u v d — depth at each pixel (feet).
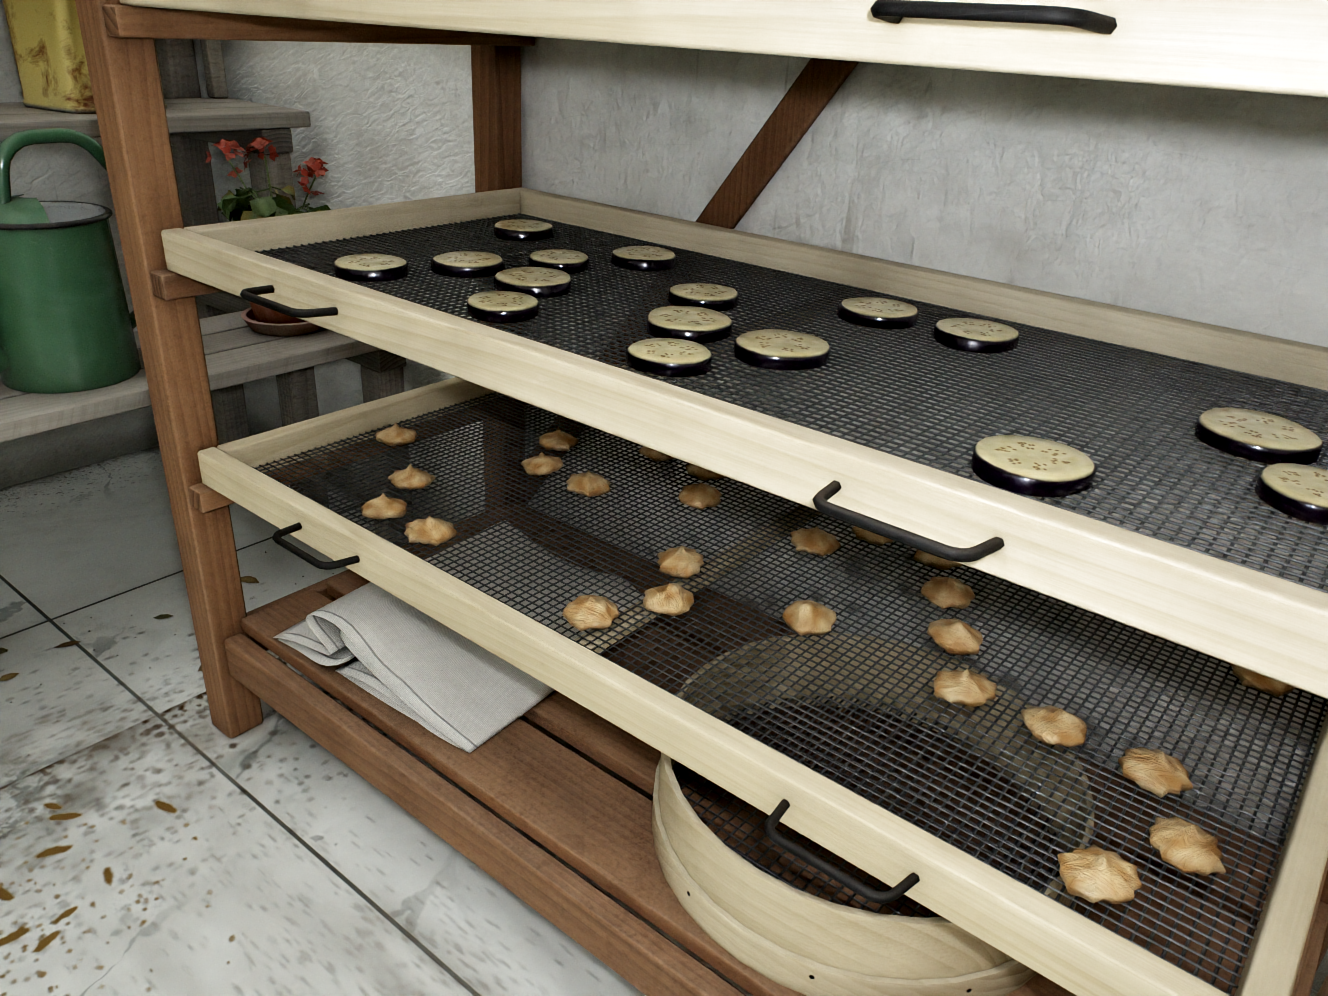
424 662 2.949
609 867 2.410
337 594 3.491
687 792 2.657
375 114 4.111
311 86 4.321
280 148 4.165
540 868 2.463
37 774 3.236
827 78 2.756
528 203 3.542
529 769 2.707
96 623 4.019
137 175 2.607
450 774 2.712
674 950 2.266
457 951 2.711
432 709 2.854
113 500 4.990
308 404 4.693
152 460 5.437
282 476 3.164
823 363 2.134
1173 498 1.608
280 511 2.737
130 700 3.596
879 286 2.775
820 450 1.527
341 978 2.618
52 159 4.751
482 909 2.841
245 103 4.354
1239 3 1.020
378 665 2.943
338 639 3.063
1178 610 1.256
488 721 2.852
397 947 2.712
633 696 2.010
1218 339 2.278
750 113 3.001
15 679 3.671
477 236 3.192
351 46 4.069
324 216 2.972
